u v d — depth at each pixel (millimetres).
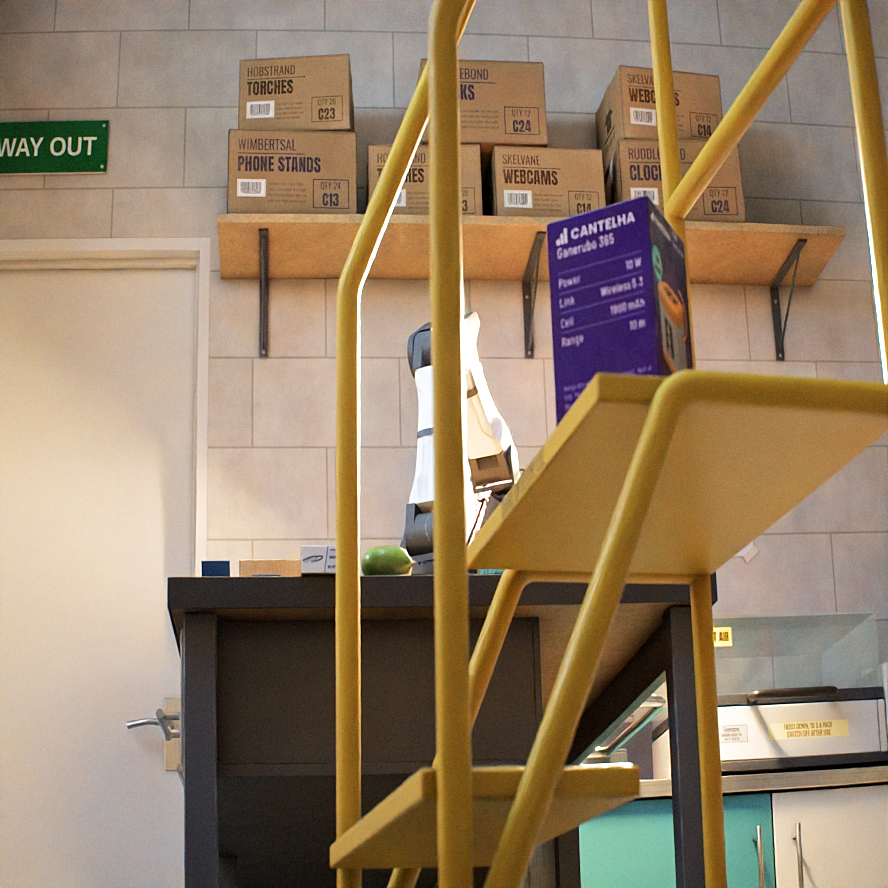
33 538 4004
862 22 1317
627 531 1146
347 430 1603
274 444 4059
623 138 4089
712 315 4288
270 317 4142
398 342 4165
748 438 1284
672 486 1387
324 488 4045
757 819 3357
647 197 1481
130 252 4157
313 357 4128
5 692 3898
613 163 4156
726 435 1275
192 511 4071
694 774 2050
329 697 2065
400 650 2091
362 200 4254
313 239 3976
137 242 4152
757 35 4529
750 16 4543
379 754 2054
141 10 4324
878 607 4136
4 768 3851
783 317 4312
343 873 1495
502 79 4086
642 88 4131
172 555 4037
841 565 4153
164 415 4125
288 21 4364
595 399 1200
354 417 1610
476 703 1568
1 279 4166
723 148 1620
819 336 4311
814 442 1300
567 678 1110
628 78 4130
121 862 3830
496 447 2650
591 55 4445
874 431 1282
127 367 4146
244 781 2065
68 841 3826
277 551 3991
